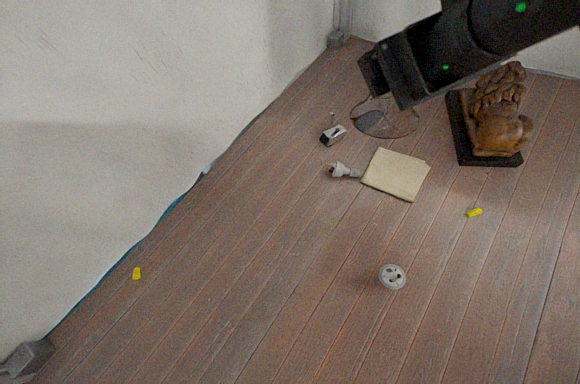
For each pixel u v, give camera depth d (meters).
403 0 0.588
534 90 0.539
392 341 0.359
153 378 0.380
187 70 0.399
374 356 0.354
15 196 0.295
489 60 0.166
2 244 0.315
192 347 0.392
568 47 0.510
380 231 0.439
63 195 0.338
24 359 0.387
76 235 0.384
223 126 0.538
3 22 0.231
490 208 0.431
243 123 0.597
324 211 0.472
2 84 0.246
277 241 0.457
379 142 0.531
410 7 0.594
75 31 0.272
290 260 0.436
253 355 0.375
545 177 0.445
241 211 0.497
